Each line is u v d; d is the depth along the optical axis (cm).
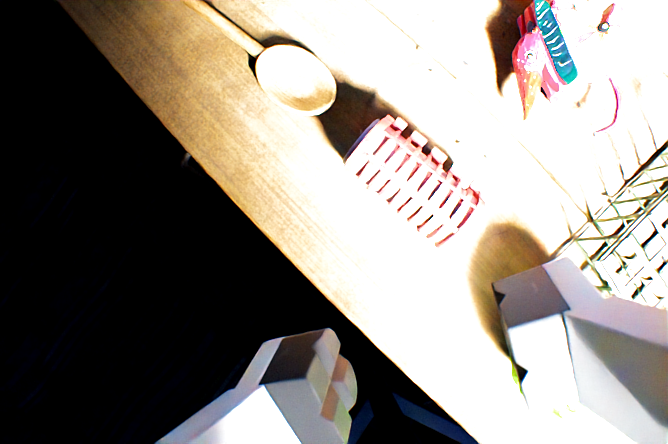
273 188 20.4
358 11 21.9
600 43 18.8
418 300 19.8
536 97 19.5
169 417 92.0
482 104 21.7
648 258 19.9
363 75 21.3
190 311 95.5
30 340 93.6
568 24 19.0
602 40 18.9
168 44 21.4
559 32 18.8
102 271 96.7
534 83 19.2
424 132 21.0
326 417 6.1
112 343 94.3
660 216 20.7
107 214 99.5
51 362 93.0
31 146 100.6
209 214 100.0
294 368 6.3
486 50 21.6
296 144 20.7
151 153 101.9
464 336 19.6
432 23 21.9
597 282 20.1
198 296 97.3
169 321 95.3
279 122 20.9
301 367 6.2
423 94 21.3
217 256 98.7
